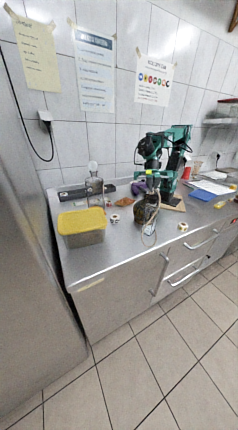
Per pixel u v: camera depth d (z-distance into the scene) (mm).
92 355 881
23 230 222
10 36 523
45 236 417
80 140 819
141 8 651
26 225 241
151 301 957
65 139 780
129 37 685
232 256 1613
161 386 781
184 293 1232
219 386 786
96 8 587
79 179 940
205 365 856
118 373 819
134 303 802
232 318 1075
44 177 831
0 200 184
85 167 917
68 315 443
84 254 485
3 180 187
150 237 571
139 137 990
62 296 430
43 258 306
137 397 747
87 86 703
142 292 768
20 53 552
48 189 846
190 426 678
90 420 685
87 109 753
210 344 941
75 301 480
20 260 246
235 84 1154
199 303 1163
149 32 712
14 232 215
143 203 602
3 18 497
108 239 554
